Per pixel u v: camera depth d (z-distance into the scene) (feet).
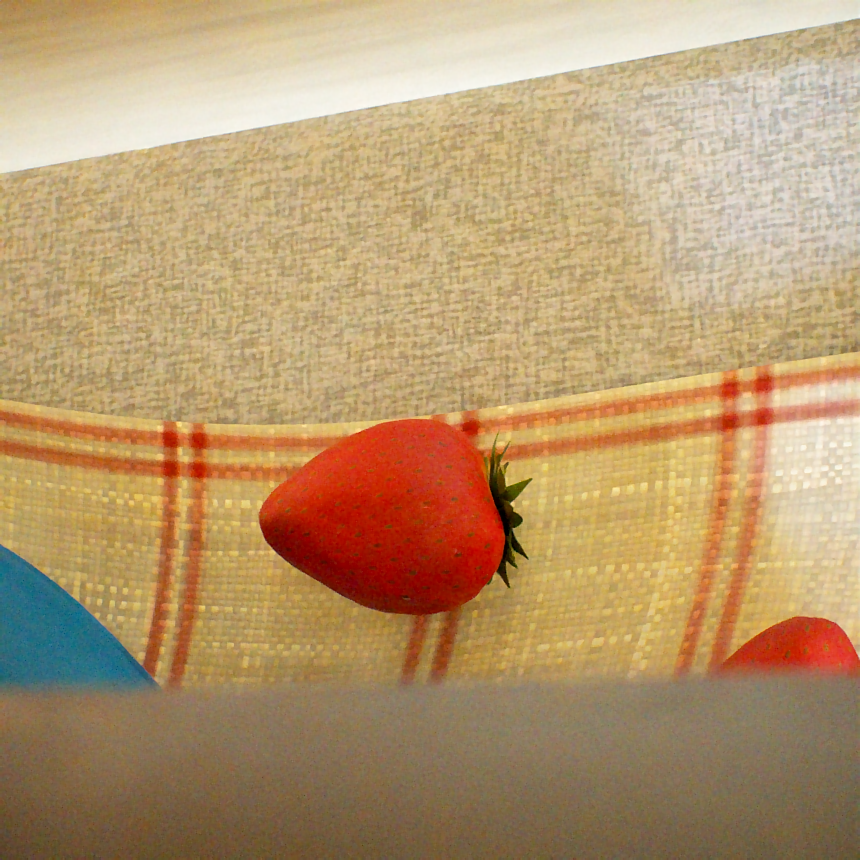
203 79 1.641
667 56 1.077
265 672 1.038
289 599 1.045
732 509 0.980
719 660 0.959
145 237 1.142
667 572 0.982
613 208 1.052
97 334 1.134
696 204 1.037
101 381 1.125
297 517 0.961
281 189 1.122
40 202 1.173
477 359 1.053
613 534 0.996
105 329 1.133
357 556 0.953
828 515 0.963
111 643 0.895
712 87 1.053
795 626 0.874
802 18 1.552
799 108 1.034
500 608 1.006
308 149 1.125
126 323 1.130
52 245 1.161
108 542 1.088
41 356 1.142
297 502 0.963
